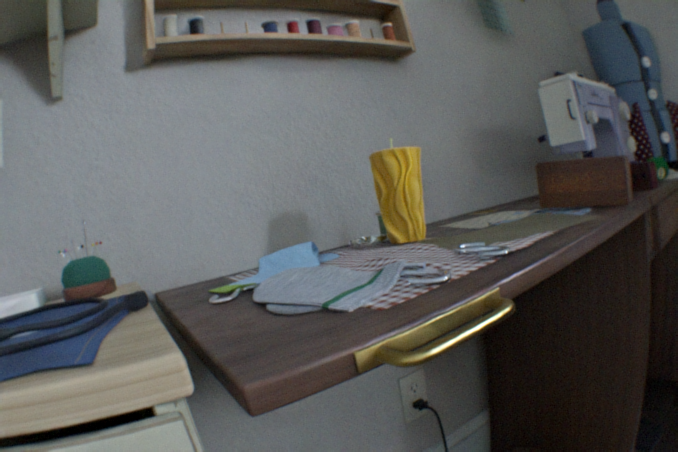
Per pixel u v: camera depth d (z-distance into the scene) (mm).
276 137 694
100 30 535
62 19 463
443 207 883
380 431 780
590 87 780
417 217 547
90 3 458
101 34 537
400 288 306
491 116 996
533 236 395
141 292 294
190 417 179
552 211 576
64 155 514
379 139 804
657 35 1026
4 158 460
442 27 927
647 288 523
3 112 455
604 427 607
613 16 1010
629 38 962
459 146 921
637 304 543
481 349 939
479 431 912
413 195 543
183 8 609
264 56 686
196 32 576
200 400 606
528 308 765
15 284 467
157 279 586
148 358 161
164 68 596
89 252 533
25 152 480
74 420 137
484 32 1019
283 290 357
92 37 529
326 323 255
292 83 713
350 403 747
